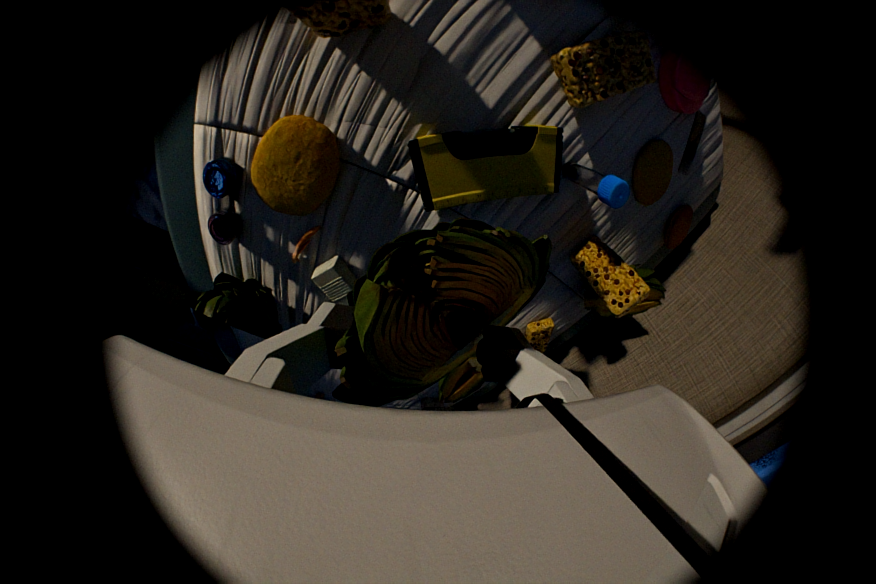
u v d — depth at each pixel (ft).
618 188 0.270
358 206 0.405
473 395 1.670
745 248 0.400
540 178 0.364
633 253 0.663
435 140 0.282
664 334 0.833
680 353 0.725
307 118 0.211
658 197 0.421
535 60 0.192
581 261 0.572
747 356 0.377
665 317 0.843
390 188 0.391
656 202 0.467
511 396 1.755
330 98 0.205
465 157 0.320
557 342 1.178
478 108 0.280
